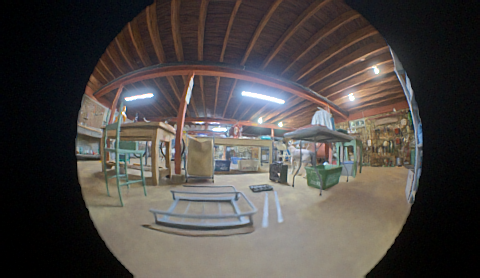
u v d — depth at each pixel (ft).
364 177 3.861
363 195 2.041
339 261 0.443
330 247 0.829
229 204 2.909
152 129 3.379
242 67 5.246
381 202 1.061
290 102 11.089
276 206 2.784
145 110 9.803
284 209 2.557
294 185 4.812
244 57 4.807
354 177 4.367
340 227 1.211
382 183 2.038
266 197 3.492
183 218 1.700
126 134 2.794
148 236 0.798
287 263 0.799
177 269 0.470
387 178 2.147
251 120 19.045
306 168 4.518
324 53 3.577
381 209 0.828
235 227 1.802
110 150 1.089
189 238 1.221
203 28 2.594
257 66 6.141
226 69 5.543
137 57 2.404
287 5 1.300
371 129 7.053
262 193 3.943
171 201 2.435
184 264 0.617
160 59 3.405
